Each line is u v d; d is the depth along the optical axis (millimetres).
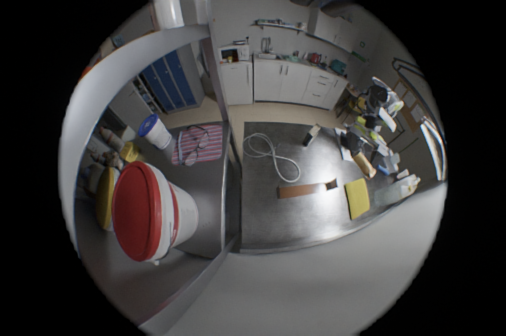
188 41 71
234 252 347
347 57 927
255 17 631
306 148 542
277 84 1517
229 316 57
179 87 1431
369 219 331
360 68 990
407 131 484
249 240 392
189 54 1067
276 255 310
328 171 495
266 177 488
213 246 265
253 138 563
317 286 107
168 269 140
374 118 179
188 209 240
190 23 527
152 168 168
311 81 1359
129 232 101
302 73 1255
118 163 327
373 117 181
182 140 398
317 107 1944
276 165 508
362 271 82
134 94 974
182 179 340
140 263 103
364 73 1019
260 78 1426
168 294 64
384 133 1074
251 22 731
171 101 1670
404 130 543
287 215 427
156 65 842
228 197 711
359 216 397
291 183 477
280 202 448
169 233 137
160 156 376
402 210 199
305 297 87
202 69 1546
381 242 129
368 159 524
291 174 492
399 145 736
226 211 636
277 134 573
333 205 432
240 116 1824
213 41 135
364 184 450
